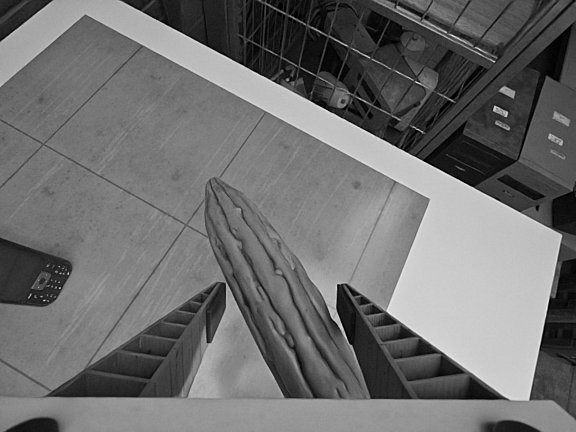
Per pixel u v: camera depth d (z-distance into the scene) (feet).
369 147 1.686
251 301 0.444
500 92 3.502
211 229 0.531
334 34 4.112
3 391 1.133
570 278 4.576
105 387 0.247
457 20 1.907
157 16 3.653
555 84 3.655
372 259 1.473
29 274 1.071
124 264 1.326
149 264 1.339
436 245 1.547
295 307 0.432
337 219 1.517
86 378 0.249
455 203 1.640
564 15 1.636
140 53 1.687
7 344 1.181
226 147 1.568
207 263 1.371
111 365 0.275
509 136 3.310
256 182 1.526
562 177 3.221
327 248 1.463
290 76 4.316
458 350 1.394
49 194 1.382
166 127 1.562
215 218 0.523
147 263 1.339
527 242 1.618
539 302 1.518
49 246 1.312
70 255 1.311
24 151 1.431
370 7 2.073
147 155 1.500
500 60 1.958
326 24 4.190
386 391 0.279
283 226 1.471
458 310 1.454
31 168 1.409
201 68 1.715
